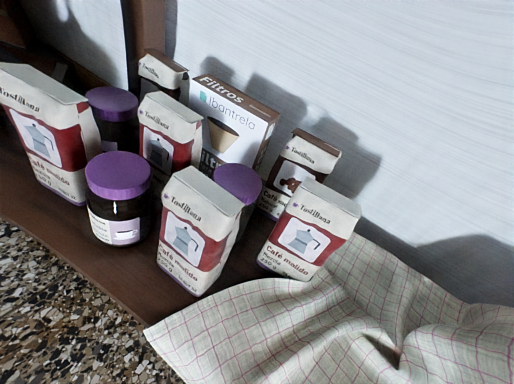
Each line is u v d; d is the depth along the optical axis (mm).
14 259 512
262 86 576
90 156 382
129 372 444
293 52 510
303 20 475
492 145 441
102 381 432
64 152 350
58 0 746
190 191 285
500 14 381
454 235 540
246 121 412
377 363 380
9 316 462
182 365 339
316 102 536
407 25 414
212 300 383
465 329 361
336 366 370
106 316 484
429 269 606
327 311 416
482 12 384
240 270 426
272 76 554
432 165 493
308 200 333
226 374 329
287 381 340
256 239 473
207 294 388
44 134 346
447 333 364
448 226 536
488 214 494
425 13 402
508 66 396
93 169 325
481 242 524
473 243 532
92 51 783
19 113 339
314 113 550
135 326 485
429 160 491
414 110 462
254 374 333
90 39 762
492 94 413
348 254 505
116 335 470
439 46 410
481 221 505
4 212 394
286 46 511
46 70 779
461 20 392
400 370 360
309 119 561
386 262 517
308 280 409
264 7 495
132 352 460
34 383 423
